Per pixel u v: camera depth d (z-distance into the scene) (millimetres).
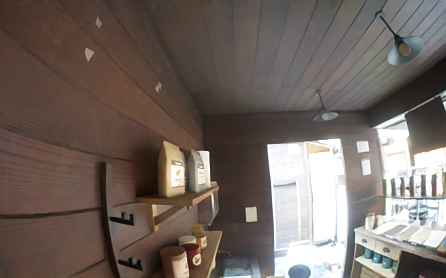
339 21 512
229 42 702
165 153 466
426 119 713
